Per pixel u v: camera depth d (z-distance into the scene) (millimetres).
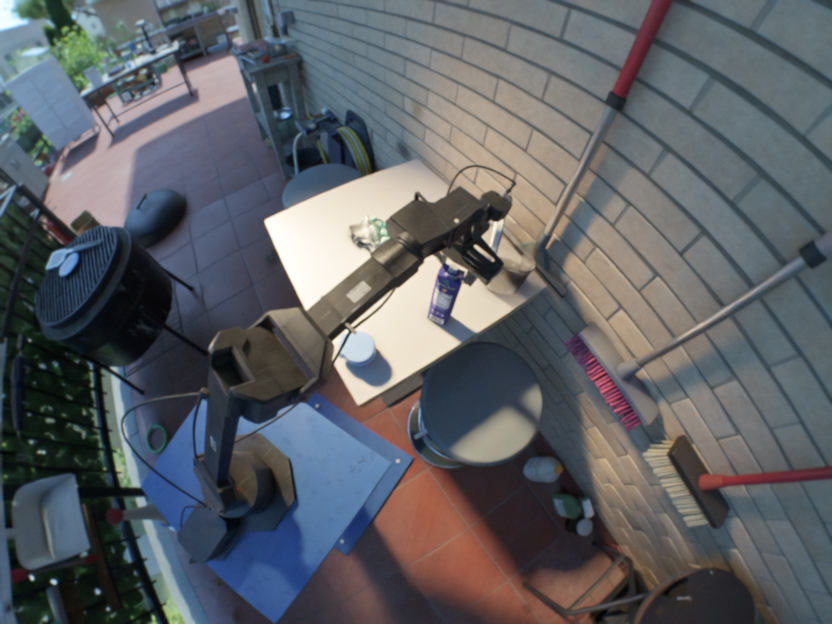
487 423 723
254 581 414
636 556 828
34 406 667
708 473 450
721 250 325
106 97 3858
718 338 377
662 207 388
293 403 293
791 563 269
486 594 958
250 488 436
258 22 2205
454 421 725
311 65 1335
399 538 1081
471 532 1097
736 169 252
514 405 745
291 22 1173
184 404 1287
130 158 2403
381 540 1074
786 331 261
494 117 610
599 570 975
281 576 426
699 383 440
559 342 826
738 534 396
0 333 600
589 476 956
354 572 1000
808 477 225
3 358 526
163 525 928
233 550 439
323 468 535
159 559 909
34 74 1658
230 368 268
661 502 633
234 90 3061
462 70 595
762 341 300
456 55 577
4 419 517
